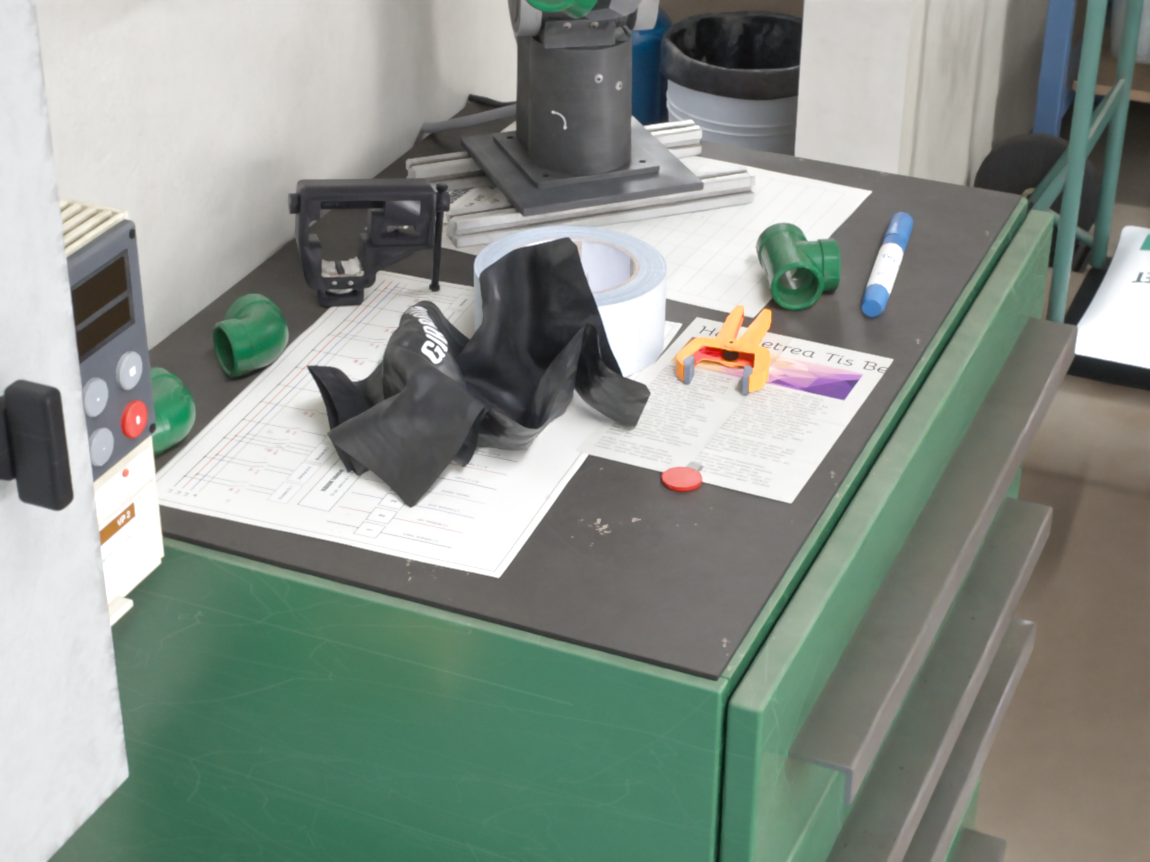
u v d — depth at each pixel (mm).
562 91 1418
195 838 1212
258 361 1252
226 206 1350
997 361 1406
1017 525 1530
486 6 1644
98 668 797
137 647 1158
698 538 1117
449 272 1384
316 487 1156
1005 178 3406
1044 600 2621
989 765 2347
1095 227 3357
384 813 1141
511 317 1224
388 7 1496
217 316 1328
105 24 1190
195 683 1153
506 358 1211
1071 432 2973
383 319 1326
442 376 1132
